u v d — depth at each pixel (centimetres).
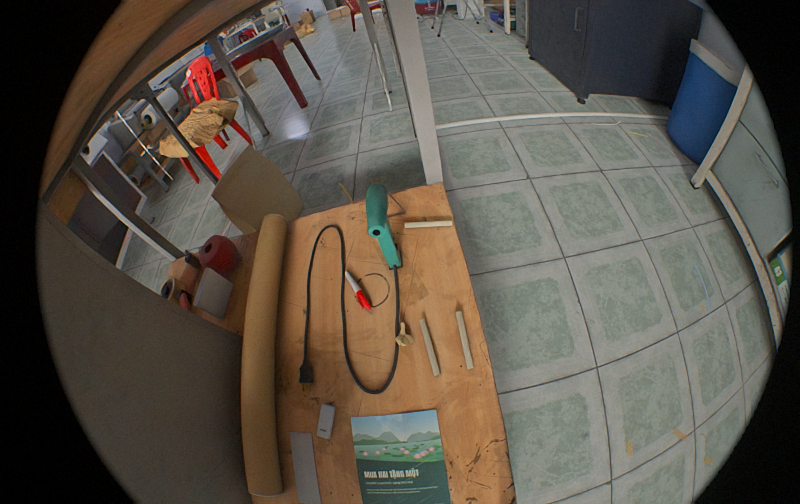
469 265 68.0
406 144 99.6
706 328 40.7
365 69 159.2
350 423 37.5
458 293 46.9
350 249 56.3
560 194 74.4
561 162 81.4
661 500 21.0
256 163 70.6
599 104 98.4
